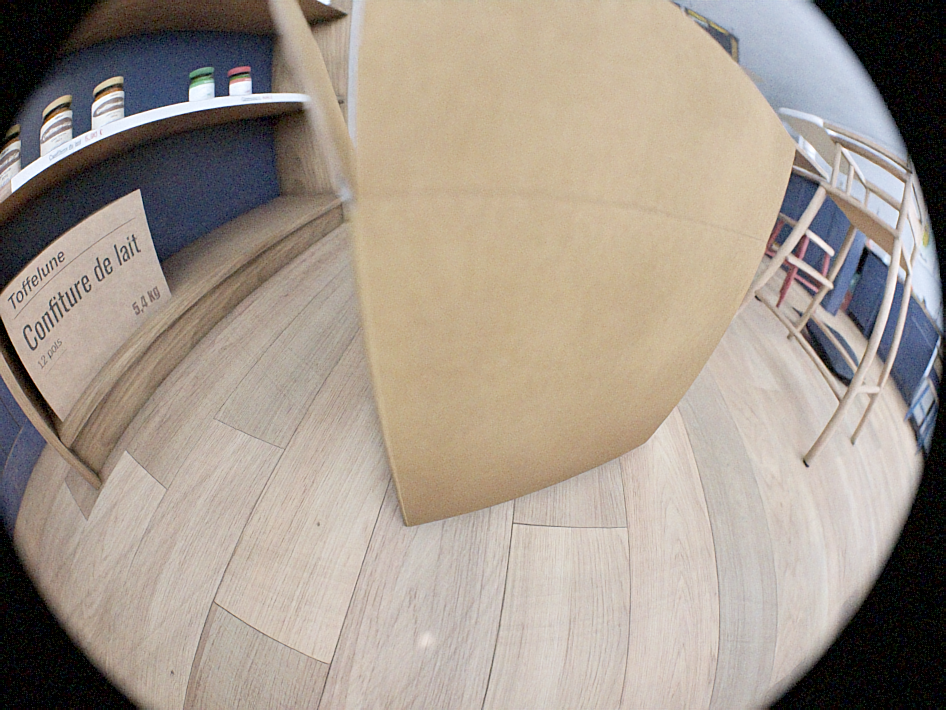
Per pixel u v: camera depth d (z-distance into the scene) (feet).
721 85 0.259
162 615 0.398
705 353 0.896
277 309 2.071
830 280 1.444
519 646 0.642
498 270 0.413
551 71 0.247
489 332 0.482
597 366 0.652
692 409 1.510
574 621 0.701
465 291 0.419
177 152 1.686
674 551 0.859
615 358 0.659
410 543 0.964
